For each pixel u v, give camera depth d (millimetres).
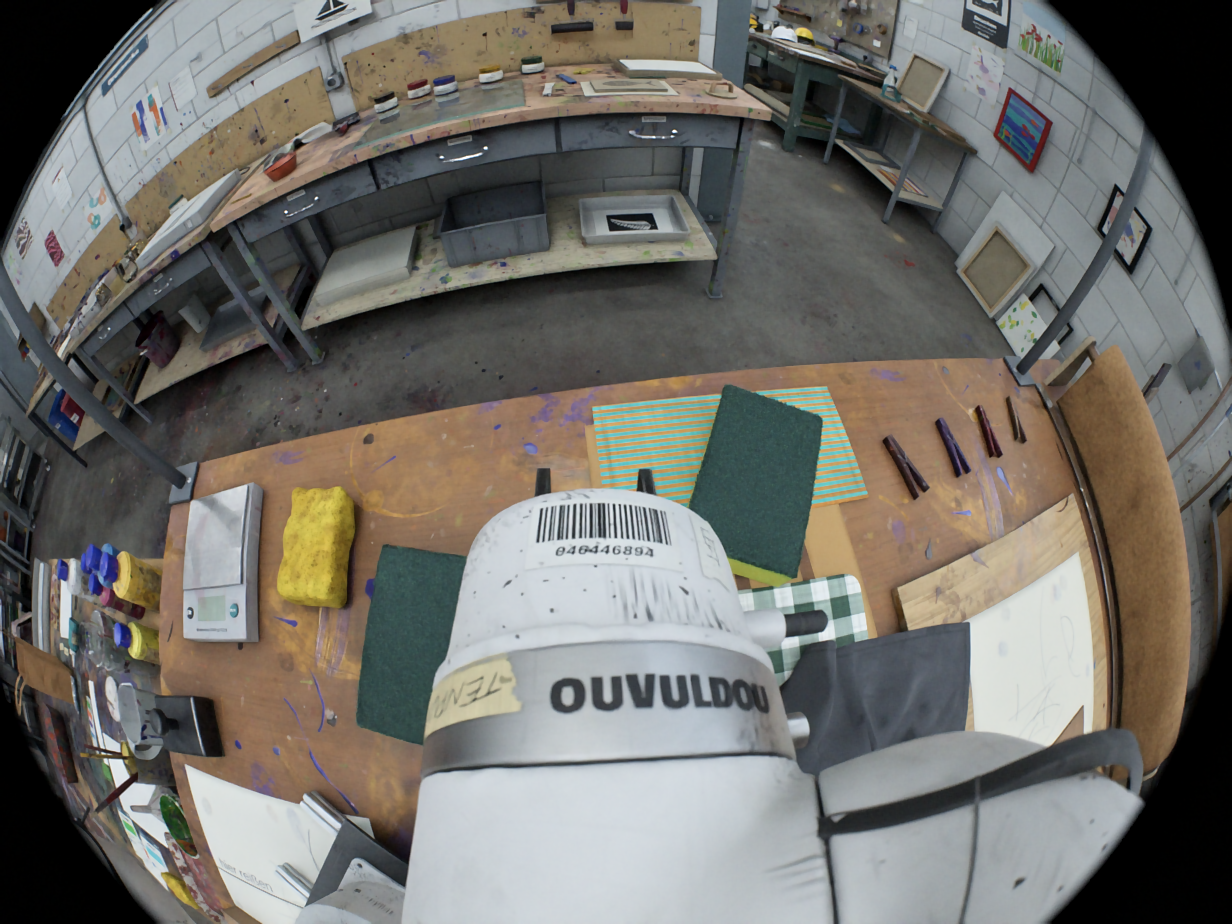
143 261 812
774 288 1728
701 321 1629
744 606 336
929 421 415
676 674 62
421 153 968
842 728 271
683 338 1588
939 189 1915
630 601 87
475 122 892
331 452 411
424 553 322
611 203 1662
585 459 401
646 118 986
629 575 92
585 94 930
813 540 361
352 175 957
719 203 1894
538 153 1056
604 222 1610
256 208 908
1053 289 1261
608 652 64
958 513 364
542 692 59
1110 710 188
